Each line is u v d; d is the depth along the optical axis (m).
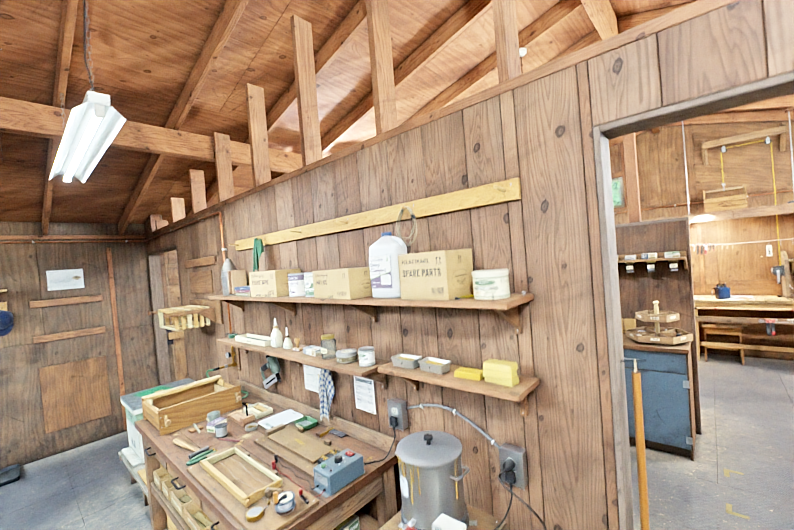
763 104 4.189
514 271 1.233
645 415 2.922
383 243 1.430
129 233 4.280
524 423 1.247
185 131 2.945
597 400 1.083
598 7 2.456
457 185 1.363
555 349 1.157
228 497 1.397
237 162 3.009
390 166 1.587
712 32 0.853
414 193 1.506
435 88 3.282
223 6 1.995
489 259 1.294
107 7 1.837
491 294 1.123
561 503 1.176
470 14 2.405
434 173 1.430
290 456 1.671
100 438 3.978
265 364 2.363
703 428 3.201
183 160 3.333
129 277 4.259
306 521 1.278
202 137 2.804
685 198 5.284
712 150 5.043
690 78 0.887
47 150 2.724
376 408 1.757
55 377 3.723
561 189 1.112
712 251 5.112
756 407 3.494
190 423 2.153
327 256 1.939
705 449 2.881
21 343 3.555
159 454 1.894
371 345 1.750
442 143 1.395
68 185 3.226
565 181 1.103
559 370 1.153
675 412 2.785
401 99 3.310
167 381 4.459
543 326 1.179
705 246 4.749
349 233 1.804
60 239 3.814
